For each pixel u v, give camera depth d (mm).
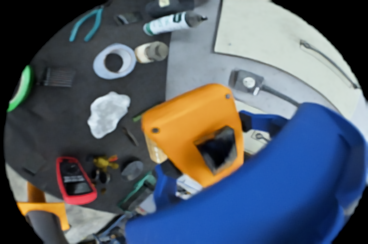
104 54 101
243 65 232
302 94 170
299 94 178
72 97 125
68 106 127
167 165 80
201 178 103
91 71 127
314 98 141
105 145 300
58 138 128
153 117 56
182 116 57
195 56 281
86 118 195
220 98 57
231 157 68
